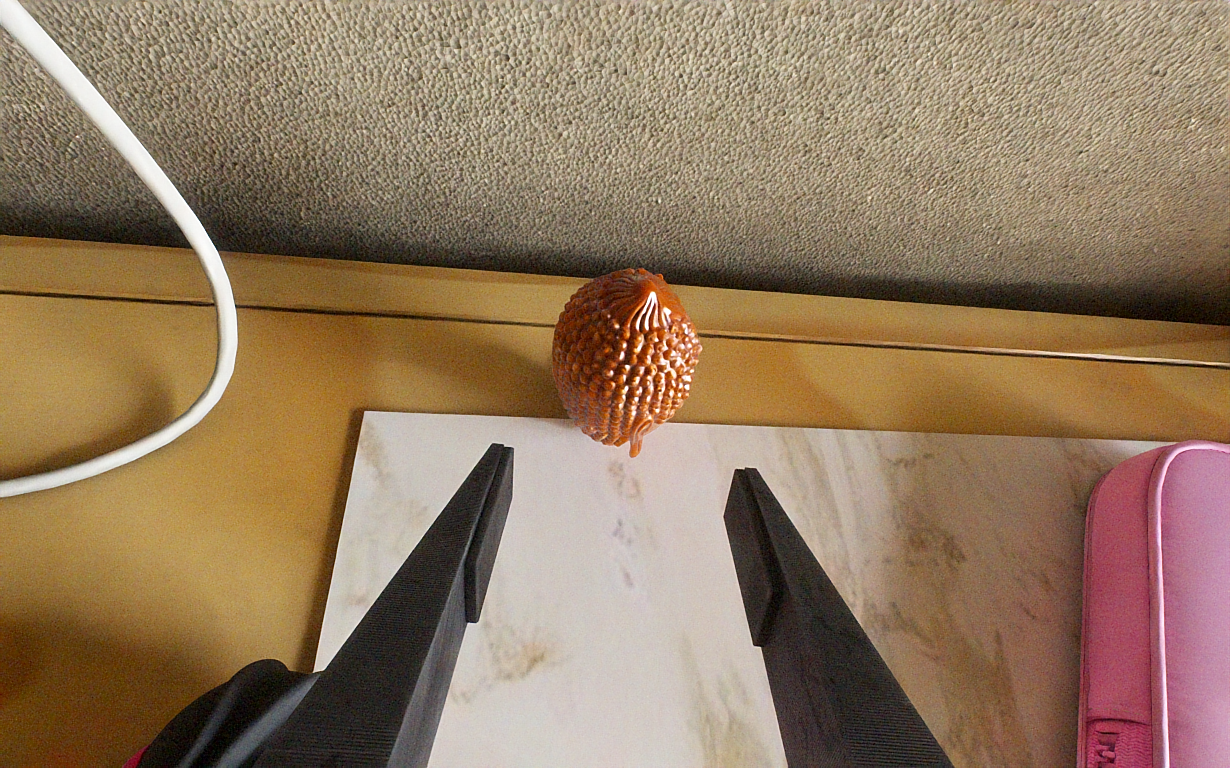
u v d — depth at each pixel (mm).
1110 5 170
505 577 177
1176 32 178
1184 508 188
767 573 90
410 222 238
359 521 178
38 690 149
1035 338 262
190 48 173
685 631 177
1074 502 221
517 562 179
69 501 170
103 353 193
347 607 166
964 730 176
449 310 222
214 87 184
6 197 221
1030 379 249
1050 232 255
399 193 225
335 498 182
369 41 173
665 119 199
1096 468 230
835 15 171
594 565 182
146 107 190
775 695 86
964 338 255
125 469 177
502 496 103
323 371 202
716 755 163
